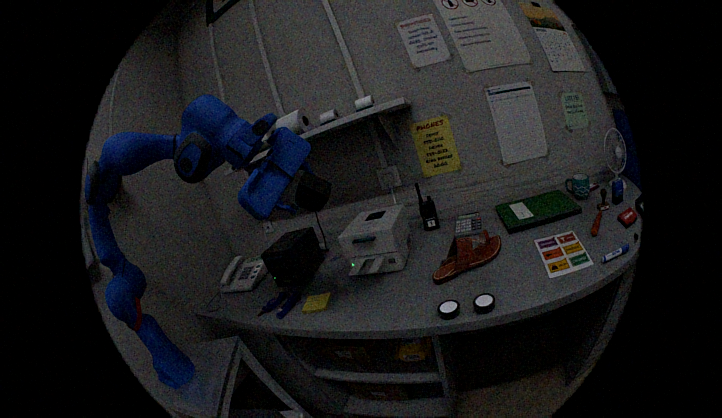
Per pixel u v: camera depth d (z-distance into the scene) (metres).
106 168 0.336
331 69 0.909
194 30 0.988
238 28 0.930
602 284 0.324
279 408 1.031
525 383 0.723
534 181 0.824
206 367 0.554
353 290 0.726
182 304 1.003
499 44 0.681
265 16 0.877
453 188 0.940
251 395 1.145
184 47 1.050
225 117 0.405
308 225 1.195
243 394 1.113
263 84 1.009
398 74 0.848
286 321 0.661
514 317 0.420
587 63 0.515
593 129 0.639
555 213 0.641
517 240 0.647
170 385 0.423
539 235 0.615
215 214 1.379
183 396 0.396
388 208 0.873
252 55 0.970
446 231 0.885
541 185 0.818
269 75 0.970
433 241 0.850
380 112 0.780
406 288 0.650
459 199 0.947
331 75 0.918
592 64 0.495
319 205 0.482
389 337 0.527
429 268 0.703
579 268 0.404
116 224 0.712
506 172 0.853
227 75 1.042
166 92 1.052
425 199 0.989
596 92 0.558
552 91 0.672
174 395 0.385
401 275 0.720
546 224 0.647
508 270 0.547
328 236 1.183
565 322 0.787
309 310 0.671
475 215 0.876
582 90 0.600
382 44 0.819
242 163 0.443
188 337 0.958
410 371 0.710
